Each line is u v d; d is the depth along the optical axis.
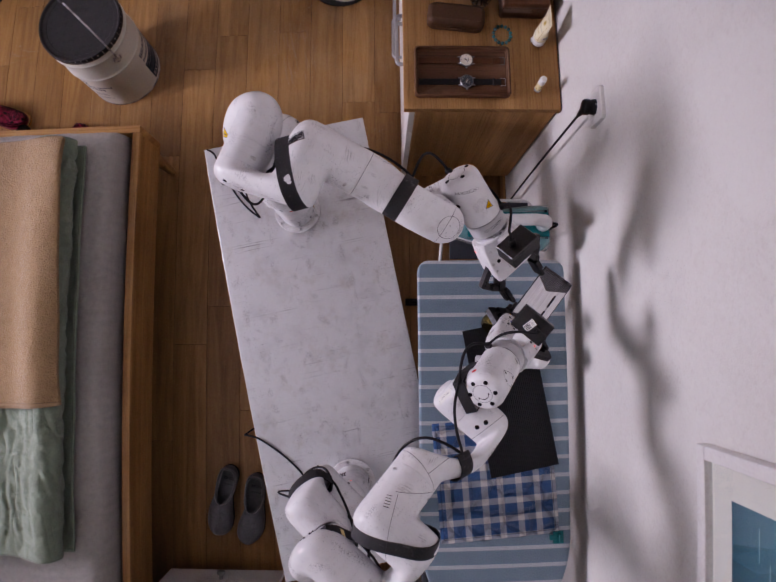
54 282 1.620
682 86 0.903
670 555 0.945
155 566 2.164
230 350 2.252
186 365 2.244
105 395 1.781
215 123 2.343
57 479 1.610
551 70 1.545
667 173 0.966
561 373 1.386
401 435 1.465
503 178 2.274
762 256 0.713
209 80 2.361
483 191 1.010
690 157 0.888
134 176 1.909
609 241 1.231
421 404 1.376
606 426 1.249
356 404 1.472
